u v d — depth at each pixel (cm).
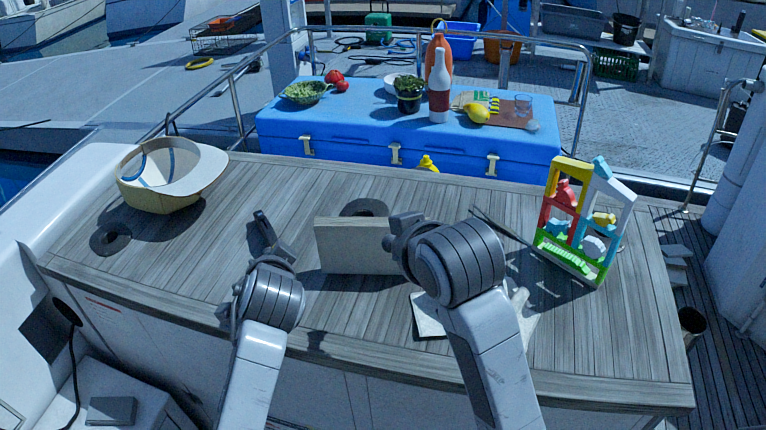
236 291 47.8
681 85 336.9
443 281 36.2
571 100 194.2
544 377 55.3
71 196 88.0
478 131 157.8
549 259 72.5
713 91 328.1
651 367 54.2
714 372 132.1
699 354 139.4
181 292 70.0
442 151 161.5
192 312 66.6
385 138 166.1
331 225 65.4
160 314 67.9
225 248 78.3
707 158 249.7
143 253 77.9
